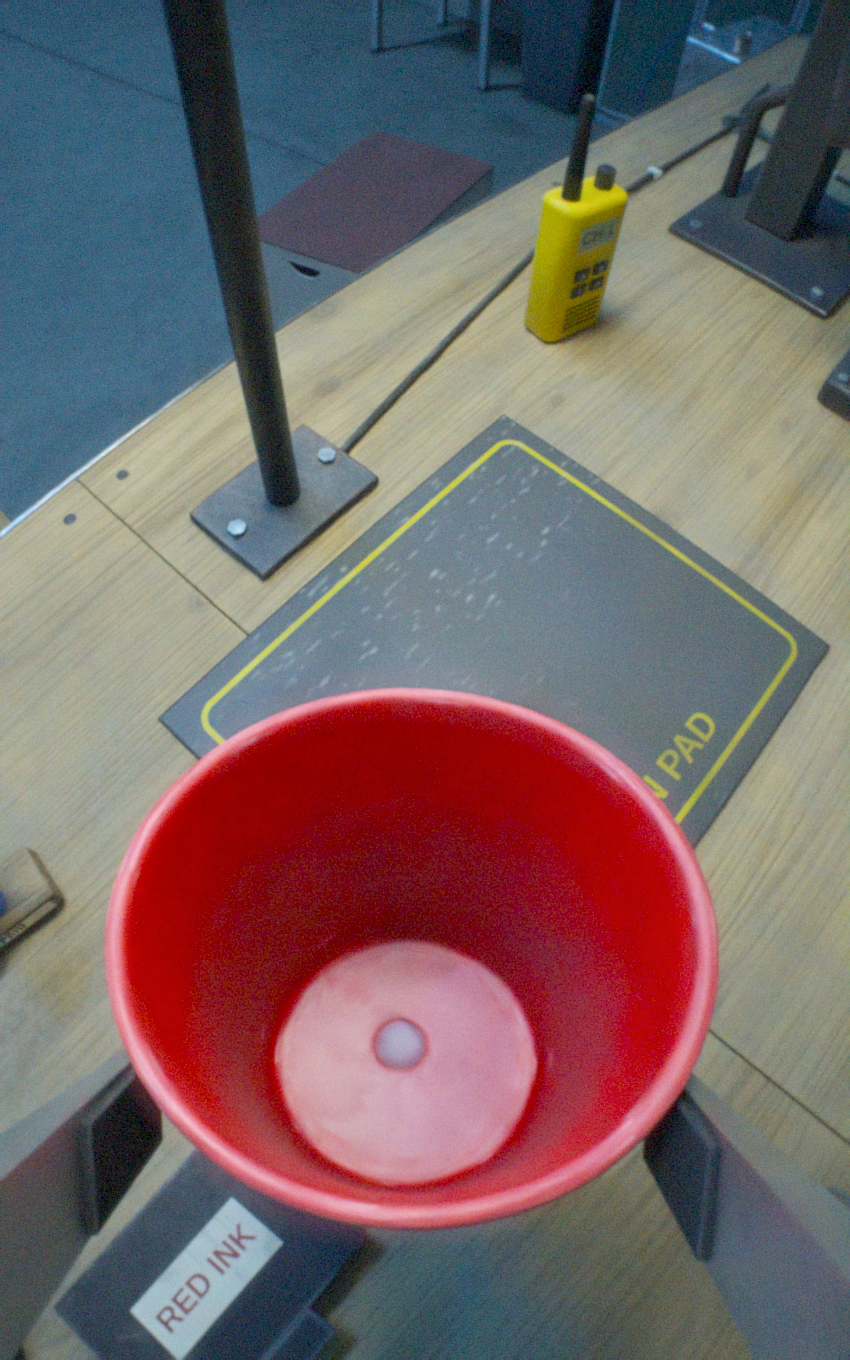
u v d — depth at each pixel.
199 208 2.158
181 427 0.509
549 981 0.192
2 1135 0.087
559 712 0.418
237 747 0.157
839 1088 0.334
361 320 0.556
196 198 2.185
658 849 0.145
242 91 2.527
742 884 0.380
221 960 0.168
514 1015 0.204
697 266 0.599
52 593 0.452
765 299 0.583
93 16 2.935
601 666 0.430
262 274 0.324
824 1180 0.315
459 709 0.167
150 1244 0.288
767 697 0.423
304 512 0.468
